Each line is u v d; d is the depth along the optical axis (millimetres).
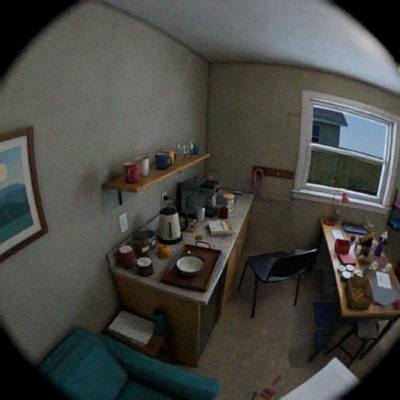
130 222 1372
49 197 744
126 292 1245
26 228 622
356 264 1468
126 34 899
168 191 1830
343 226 2103
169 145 1710
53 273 780
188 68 1735
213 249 1409
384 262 1421
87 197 976
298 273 1877
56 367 567
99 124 956
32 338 583
